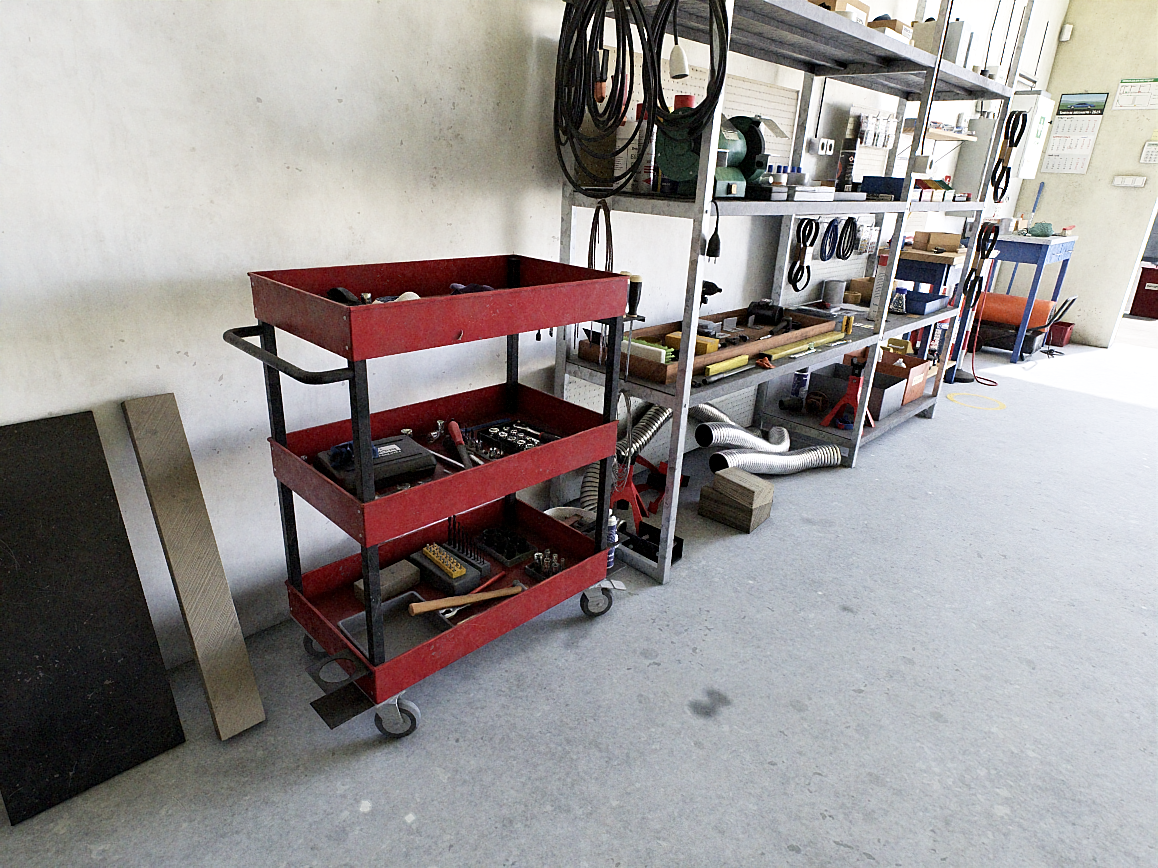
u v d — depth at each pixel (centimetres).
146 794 136.0
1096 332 574.0
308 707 159.4
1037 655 190.3
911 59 236.6
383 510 130.5
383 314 118.8
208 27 137.4
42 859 122.7
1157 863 132.8
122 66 129.4
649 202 185.9
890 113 350.2
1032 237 486.1
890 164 364.4
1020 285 604.9
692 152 178.2
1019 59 315.8
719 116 167.9
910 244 415.2
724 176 187.5
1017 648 192.8
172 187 140.7
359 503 126.9
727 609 203.3
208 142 143.0
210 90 140.7
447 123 181.4
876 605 209.0
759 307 288.4
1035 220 586.8
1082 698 175.1
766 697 169.8
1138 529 265.1
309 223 162.8
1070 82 550.4
